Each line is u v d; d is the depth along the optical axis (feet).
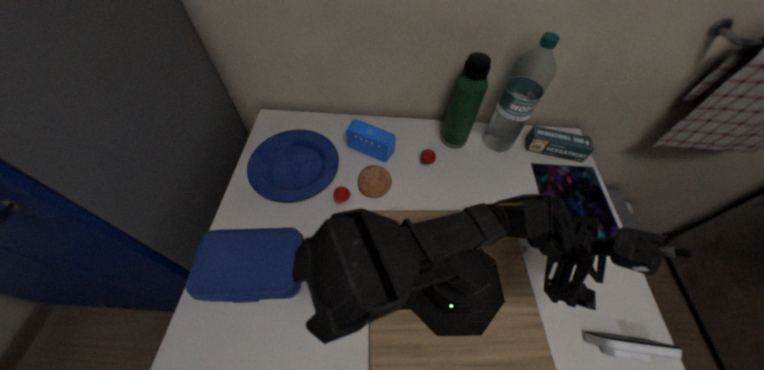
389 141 2.487
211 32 2.373
